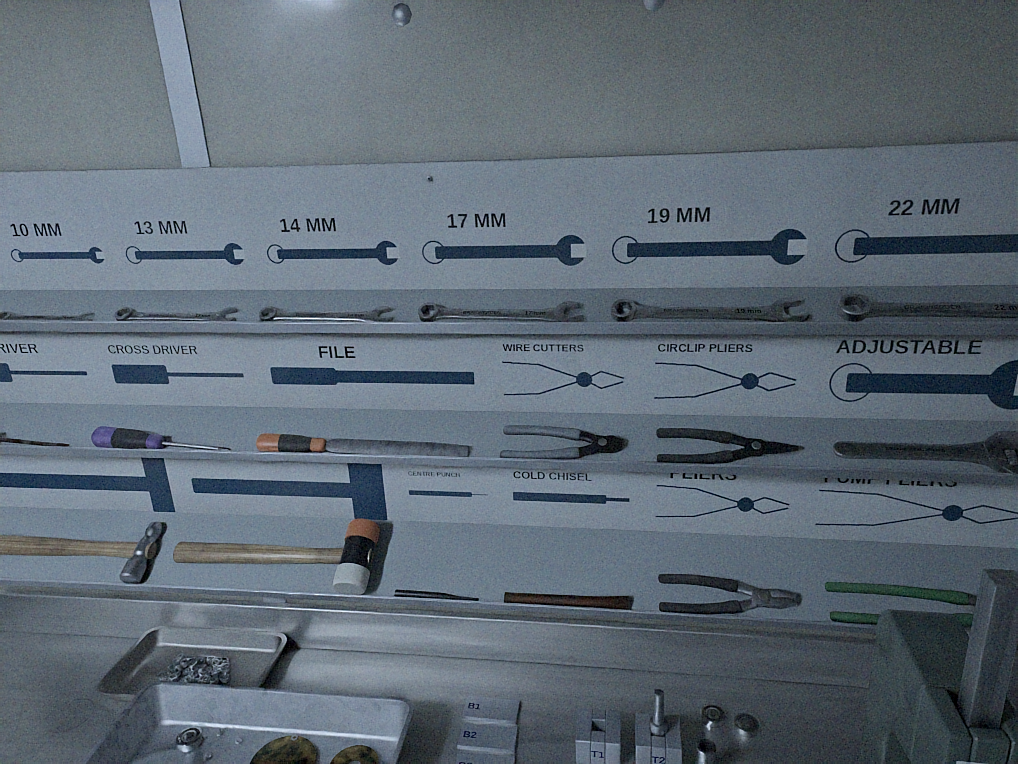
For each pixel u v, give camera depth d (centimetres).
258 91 99.5
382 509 117.6
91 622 134.2
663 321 95.7
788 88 90.5
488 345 105.7
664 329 94.7
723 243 96.3
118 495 123.9
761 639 116.0
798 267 96.1
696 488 108.8
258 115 100.6
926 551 106.1
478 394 108.5
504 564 111.4
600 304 98.7
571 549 111.8
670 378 103.6
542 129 96.0
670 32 90.2
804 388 101.4
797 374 100.9
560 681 119.8
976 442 96.7
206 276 108.1
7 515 126.7
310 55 97.0
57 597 133.3
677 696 116.1
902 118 90.0
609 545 111.5
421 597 108.9
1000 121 88.7
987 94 88.0
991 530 104.7
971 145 88.6
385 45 95.2
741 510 109.0
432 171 98.4
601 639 120.2
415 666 124.3
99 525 123.5
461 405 109.5
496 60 94.0
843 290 95.7
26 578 118.8
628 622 120.3
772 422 102.8
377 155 100.2
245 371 112.6
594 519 113.0
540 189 97.2
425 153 99.2
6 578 117.9
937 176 90.3
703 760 100.5
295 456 107.1
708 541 110.3
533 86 94.4
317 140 100.6
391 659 126.1
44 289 112.5
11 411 119.2
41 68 102.6
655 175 94.6
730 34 89.4
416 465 114.1
